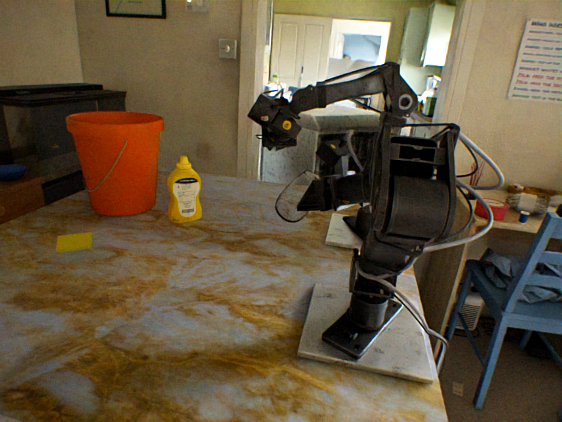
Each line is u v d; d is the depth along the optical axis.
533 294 1.396
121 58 1.927
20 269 0.769
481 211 1.391
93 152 0.965
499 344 1.353
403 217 0.374
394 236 0.428
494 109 1.669
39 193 1.301
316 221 1.135
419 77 5.216
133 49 1.898
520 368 1.664
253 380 0.543
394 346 0.617
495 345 1.357
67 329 0.613
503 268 1.486
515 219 1.400
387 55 5.718
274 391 0.527
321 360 0.587
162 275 0.790
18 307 0.655
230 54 1.790
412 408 0.515
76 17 1.896
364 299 0.629
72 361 0.550
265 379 0.547
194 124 1.978
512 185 1.733
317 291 0.756
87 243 0.879
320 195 0.744
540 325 1.330
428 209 0.368
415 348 0.616
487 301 1.469
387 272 0.561
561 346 1.689
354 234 1.036
